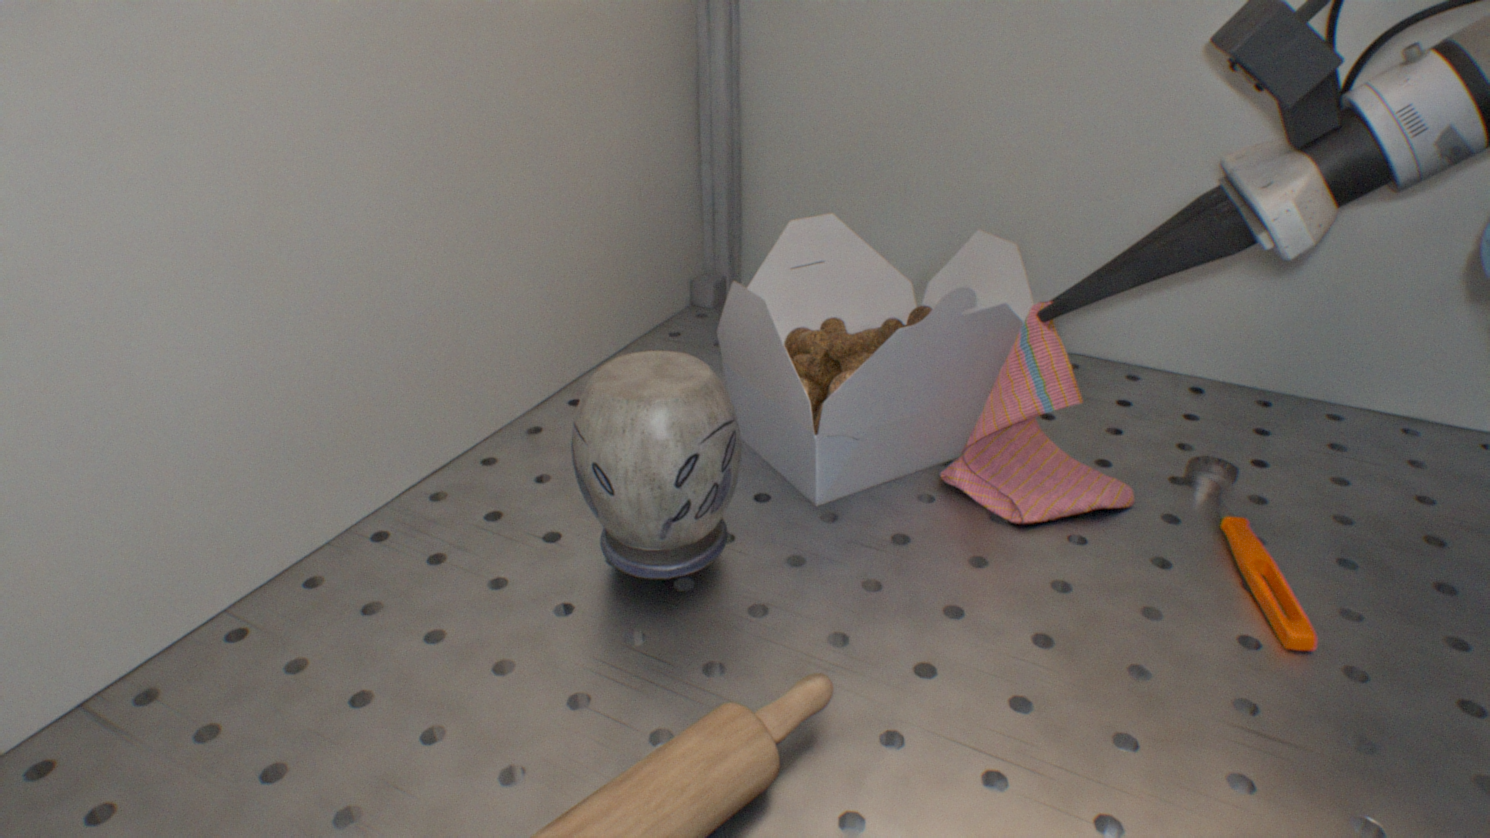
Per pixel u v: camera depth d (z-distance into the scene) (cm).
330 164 51.9
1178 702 45.7
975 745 43.5
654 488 47.9
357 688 47.1
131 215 43.0
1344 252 68.2
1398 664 47.9
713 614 51.8
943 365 59.0
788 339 67.9
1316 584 53.6
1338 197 49.5
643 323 85.9
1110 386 76.2
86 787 41.9
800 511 60.7
